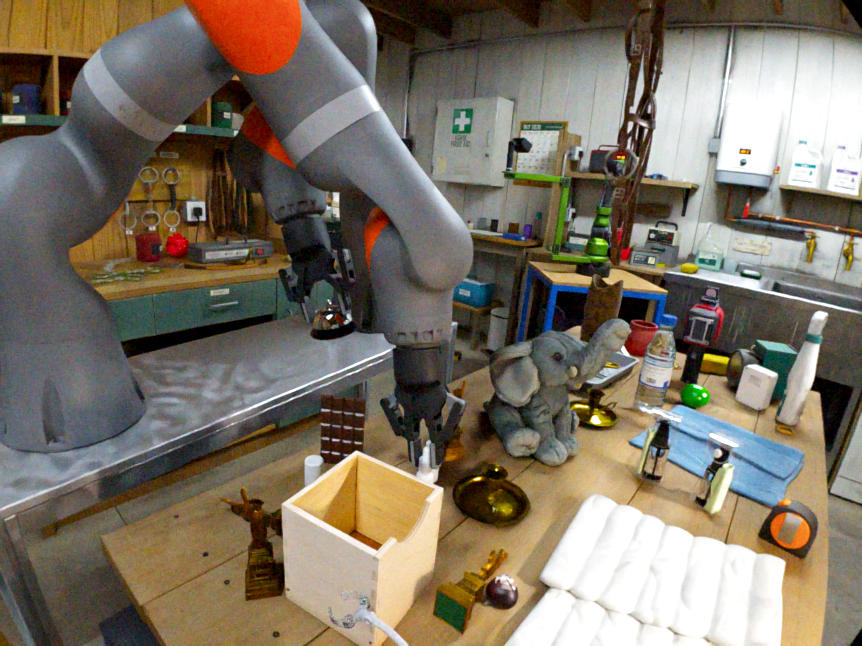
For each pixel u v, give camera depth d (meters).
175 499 1.762
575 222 3.304
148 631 0.963
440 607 0.478
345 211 1.246
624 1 2.772
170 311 1.628
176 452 0.714
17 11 1.345
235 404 0.827
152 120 0.554
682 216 2.819
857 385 1.896
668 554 0.555
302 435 2.296
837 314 1.902
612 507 0.633
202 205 2.054
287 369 0.991
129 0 1.628
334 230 4.605
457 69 3.704
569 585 0.510
